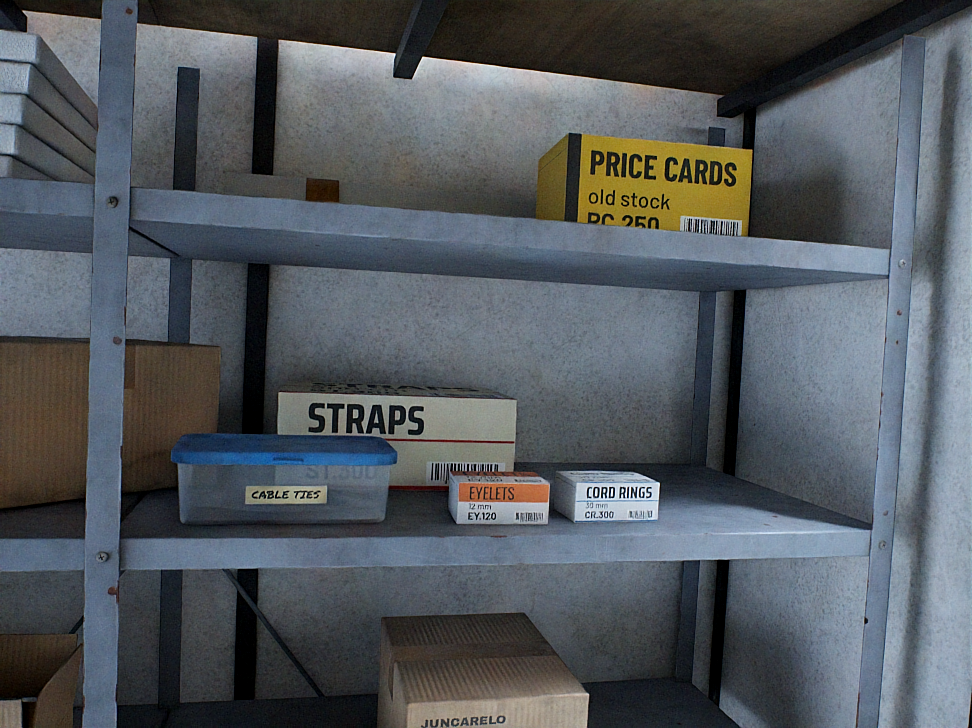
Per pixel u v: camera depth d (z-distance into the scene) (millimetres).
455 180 1267
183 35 1166
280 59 1198
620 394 1348
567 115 1302
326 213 754
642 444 1361
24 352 809
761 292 1314
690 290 1317
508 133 1282
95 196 706
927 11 887
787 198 1252
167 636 1160
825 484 1136
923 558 951
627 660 1376
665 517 929
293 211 747
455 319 1278
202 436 891
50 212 701
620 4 986
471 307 1283
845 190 1116
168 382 934
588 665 1360
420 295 1264
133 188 715
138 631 1194
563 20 1045
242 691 1222
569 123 1304
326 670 1260
